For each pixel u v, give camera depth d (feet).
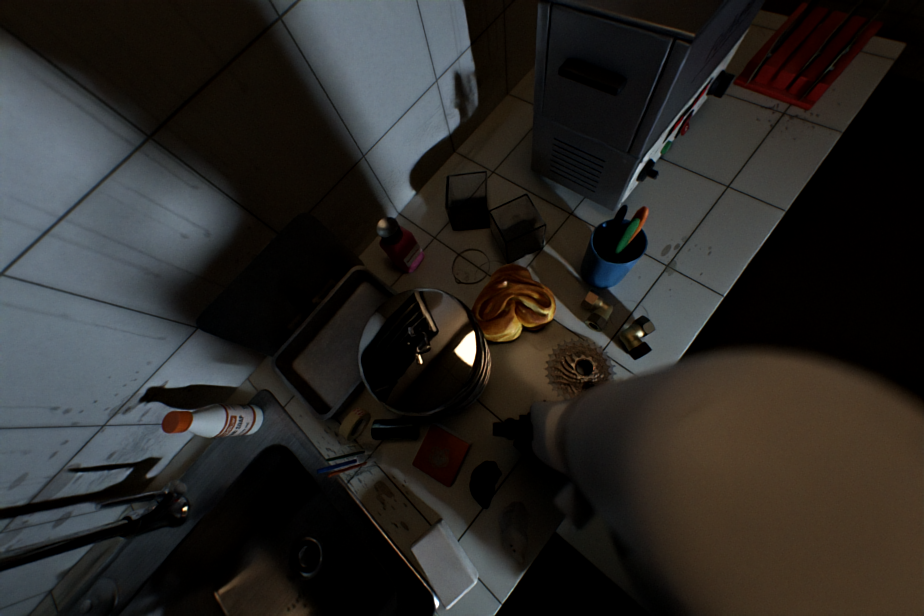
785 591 0.194
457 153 2.316
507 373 1.764
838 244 4.158
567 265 1.890
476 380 1.299
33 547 1.306
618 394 0.360
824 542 0.196
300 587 2.202
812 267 4.134
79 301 1.191
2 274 1.004
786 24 1.957
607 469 0.299
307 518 2.334
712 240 1.771
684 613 0.230
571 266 1.883
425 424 1.765
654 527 0.231
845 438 0.210
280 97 1.294
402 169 2.044
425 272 2.062
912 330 3.723
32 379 1.222
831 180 4.425
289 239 1.700
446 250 2.083
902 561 0.188
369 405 1.861
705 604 0.209
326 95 1.425
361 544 2.211
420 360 1.201
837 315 3.915
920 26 4.255
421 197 2.256
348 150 1.670
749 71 1.968
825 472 0.206
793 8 4.849
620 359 1.674
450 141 2.234
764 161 1.852
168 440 1.901
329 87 1.415
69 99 0.904
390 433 1.676
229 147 1.263
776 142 1.874
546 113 1.638
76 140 0.958
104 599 1.778
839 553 0.194
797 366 0.237
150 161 1.111
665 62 1.125
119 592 1.800
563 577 3.645
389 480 1.711
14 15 0.771
